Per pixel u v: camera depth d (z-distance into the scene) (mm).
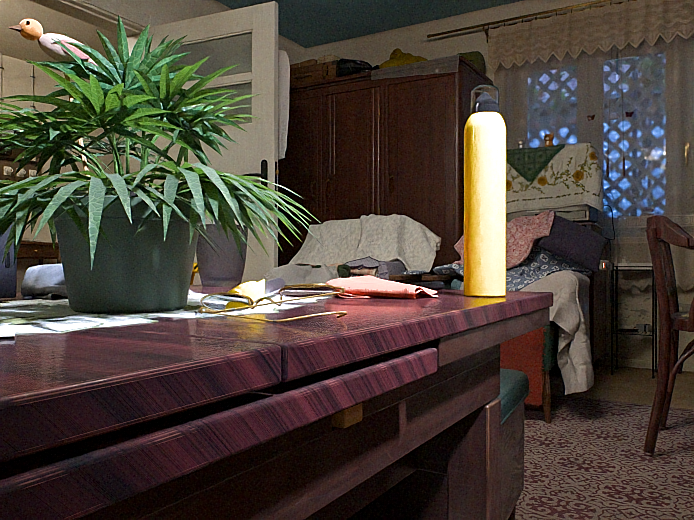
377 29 4497
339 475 416
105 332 347
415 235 3160
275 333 343
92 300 460
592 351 3213
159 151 461
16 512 183
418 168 3749
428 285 851
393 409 487
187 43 3376
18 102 5174
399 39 4506
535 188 3366
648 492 1658
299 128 4212
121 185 380
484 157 700
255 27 3180
